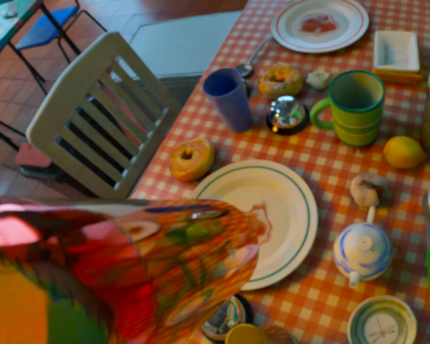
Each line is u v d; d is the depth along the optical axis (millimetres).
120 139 1063
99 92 983
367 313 439
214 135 712
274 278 505
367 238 432
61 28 1873
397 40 639
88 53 925
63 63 2645
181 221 152
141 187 706
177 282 119
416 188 514
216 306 164
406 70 580
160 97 1148
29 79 2734
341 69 692
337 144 606
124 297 89
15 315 59
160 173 708
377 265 424
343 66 694
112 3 2939
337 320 458
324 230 536
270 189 601
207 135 719
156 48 1530
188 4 2460
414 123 572
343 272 452
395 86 625
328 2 798
